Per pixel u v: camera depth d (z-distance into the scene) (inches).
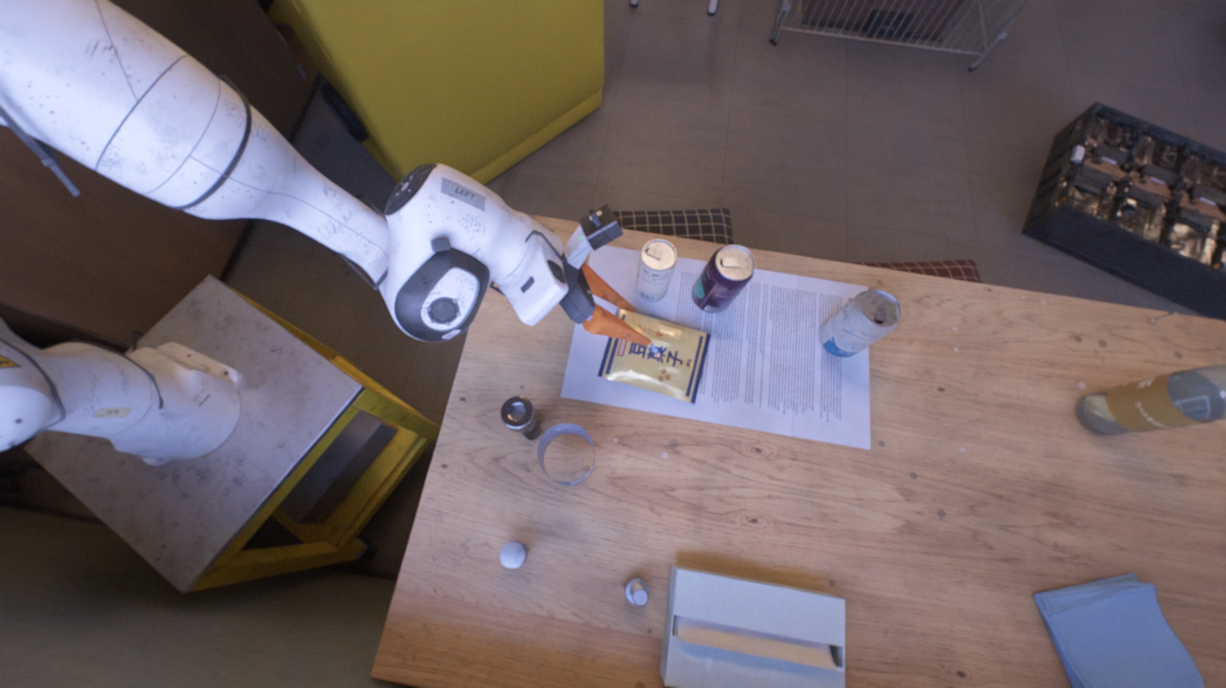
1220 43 77.69
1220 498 26.19
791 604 22.42
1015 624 24.00
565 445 26.70
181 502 29.31
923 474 26.42
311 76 68.86
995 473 26.49
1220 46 77.46
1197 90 74.19
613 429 27.03
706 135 69.99
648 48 75.69
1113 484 26.37
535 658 23.25
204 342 32.80
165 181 13.54
